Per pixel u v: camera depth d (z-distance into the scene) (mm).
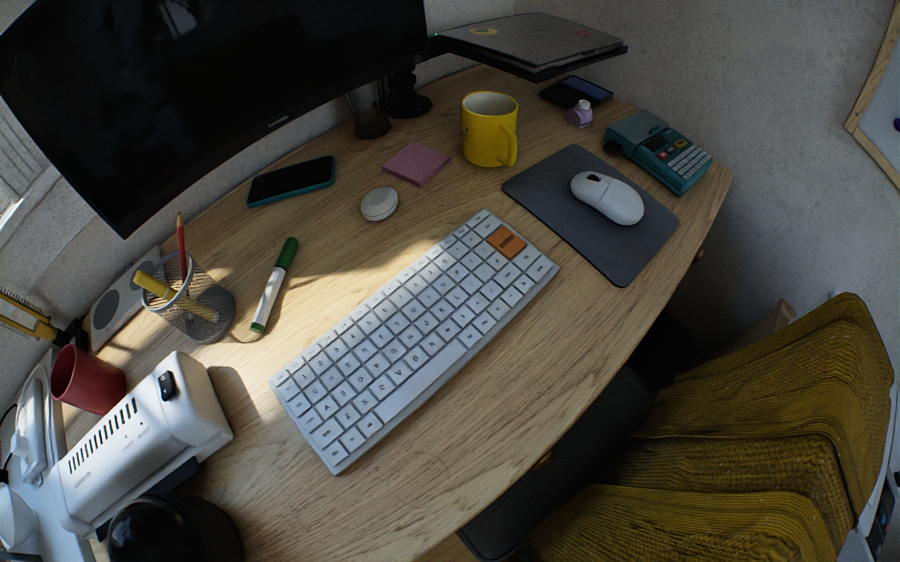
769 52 228
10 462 266
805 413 118
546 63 366
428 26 550
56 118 164
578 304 342
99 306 419
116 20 149
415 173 462
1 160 187
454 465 278
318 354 329
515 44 398
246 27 247
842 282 278
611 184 374
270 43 277
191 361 317
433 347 321
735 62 302
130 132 238
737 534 104
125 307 408
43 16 87
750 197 432
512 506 472
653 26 393
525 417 291
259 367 348
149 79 217
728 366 289
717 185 412
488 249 368
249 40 260
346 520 260
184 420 256
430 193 451
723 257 567
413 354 319
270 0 238
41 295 356
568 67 387
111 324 395
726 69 327
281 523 260
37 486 249
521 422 289
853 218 215
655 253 357
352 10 301
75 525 196
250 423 316
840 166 206
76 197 326
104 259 436
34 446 265
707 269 628
